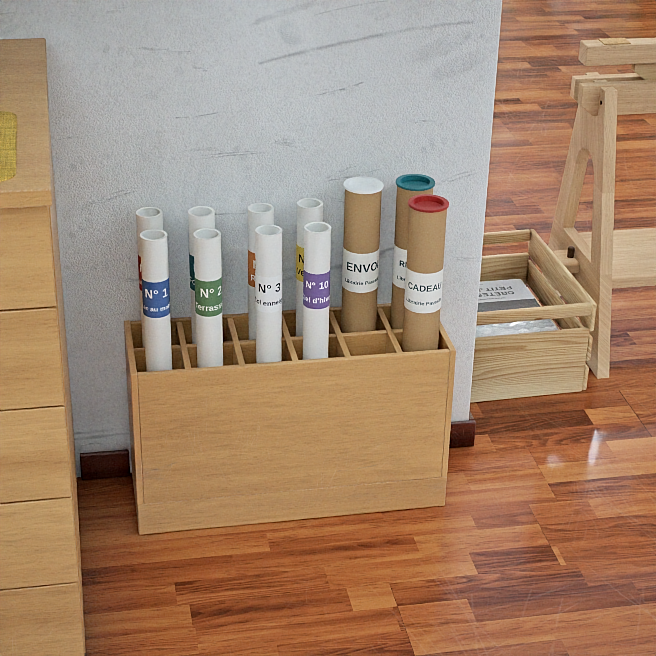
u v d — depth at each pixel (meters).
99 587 2.503
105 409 2.736
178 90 2.459
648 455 2.913
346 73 2.502
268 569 2.557
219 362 2.533
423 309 2.545
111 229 2.560
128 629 2.406
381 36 2.482
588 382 3.171
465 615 2.456
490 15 2.501
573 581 2.545
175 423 2.536
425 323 2.560
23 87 2.143
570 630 2.427
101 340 2.663
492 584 2.533
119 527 2.659
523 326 3.142
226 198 2.573
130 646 2.368
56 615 2.149
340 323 2.727
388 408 2.607
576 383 3.120
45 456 2.011
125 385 2.719
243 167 2.551
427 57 2.516
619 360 3.262
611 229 3.101
